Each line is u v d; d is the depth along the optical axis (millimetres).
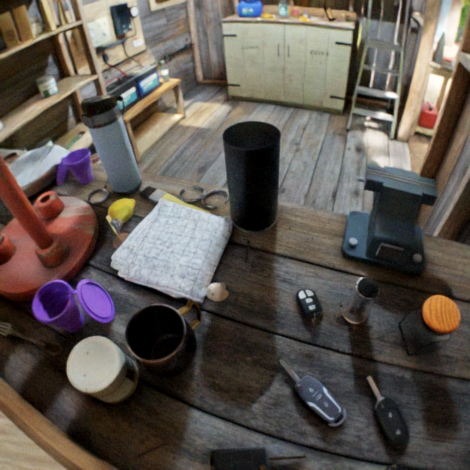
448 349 395
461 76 1039
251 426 358
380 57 2560
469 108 1047
